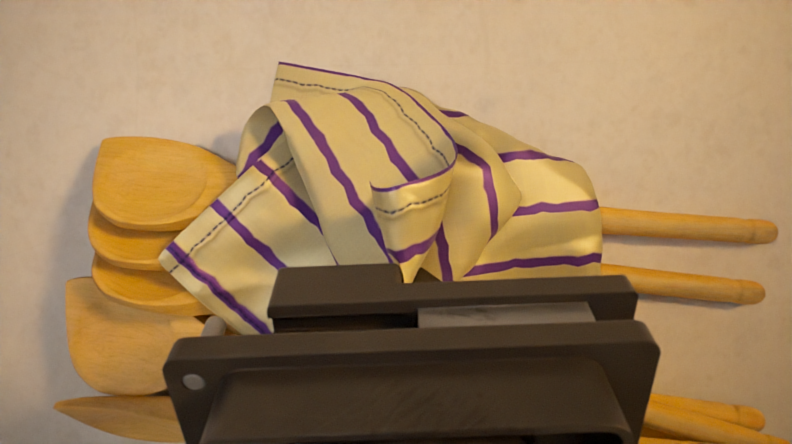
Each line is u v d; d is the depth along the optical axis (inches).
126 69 9.85
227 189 8.90
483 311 5.38
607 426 4.29
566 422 4.32
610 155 10.47
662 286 10.29
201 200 9.15
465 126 9.85
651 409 9.30
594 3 10.11
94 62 9.81
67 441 10.62
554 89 10.27
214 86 9.96
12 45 9.71
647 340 4.82
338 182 8.68
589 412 4.39
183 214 8.94
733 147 10.57
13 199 10.03
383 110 9.20
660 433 10.29
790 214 10.78
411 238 7.31
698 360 11.05
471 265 9.17
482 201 9.00
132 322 9.61
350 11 9.92
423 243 7.44
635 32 10.21
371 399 4.58
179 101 9.96
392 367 4.88
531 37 10.13
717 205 10.69
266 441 4.33
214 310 9.06
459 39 10.07
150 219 8.83
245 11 9.83
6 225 10.08
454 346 4.85
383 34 10.00
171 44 9.84
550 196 9.69
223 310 9.10
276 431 4.35
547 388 4.61
